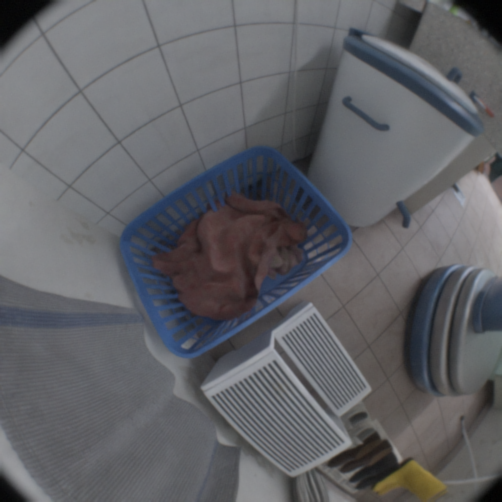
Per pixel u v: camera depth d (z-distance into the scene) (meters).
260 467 0.294
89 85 0.130
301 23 0.169
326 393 0.437
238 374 0.340
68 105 0.131
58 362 0.100
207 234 0.528
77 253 0.279
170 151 0.383
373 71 0.161
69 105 0.132
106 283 0.335
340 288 0.633
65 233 0.260
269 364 0.342
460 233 0.656
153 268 0.511
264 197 0.665
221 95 0.313
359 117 0.268
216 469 0.159
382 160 0.309
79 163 0.240
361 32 0.147
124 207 0.434
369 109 0.234
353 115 0.278
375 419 0.495
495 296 0.238
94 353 0.156
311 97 0.432
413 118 0.180
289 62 0.283
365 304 0.615
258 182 0.741
